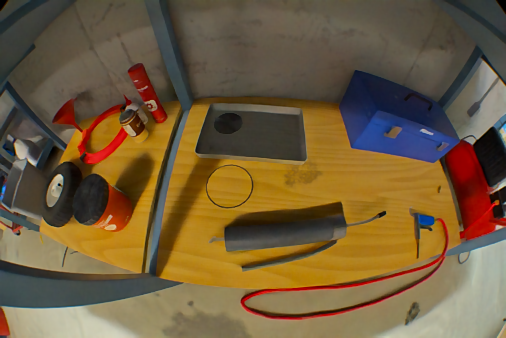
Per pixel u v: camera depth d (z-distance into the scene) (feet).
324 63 1.609
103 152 1.654
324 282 1.159
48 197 1.213
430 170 1.587
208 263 1.241
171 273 1.193
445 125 1.185
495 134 0.755
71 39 0.875
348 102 1.694
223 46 1.493
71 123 1.649
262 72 1.804
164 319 1.510
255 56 1.611
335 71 1.682
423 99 1.168
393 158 1.652
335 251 1.262
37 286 0.221
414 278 1.589
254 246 1.163
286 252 1.276
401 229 1.299
